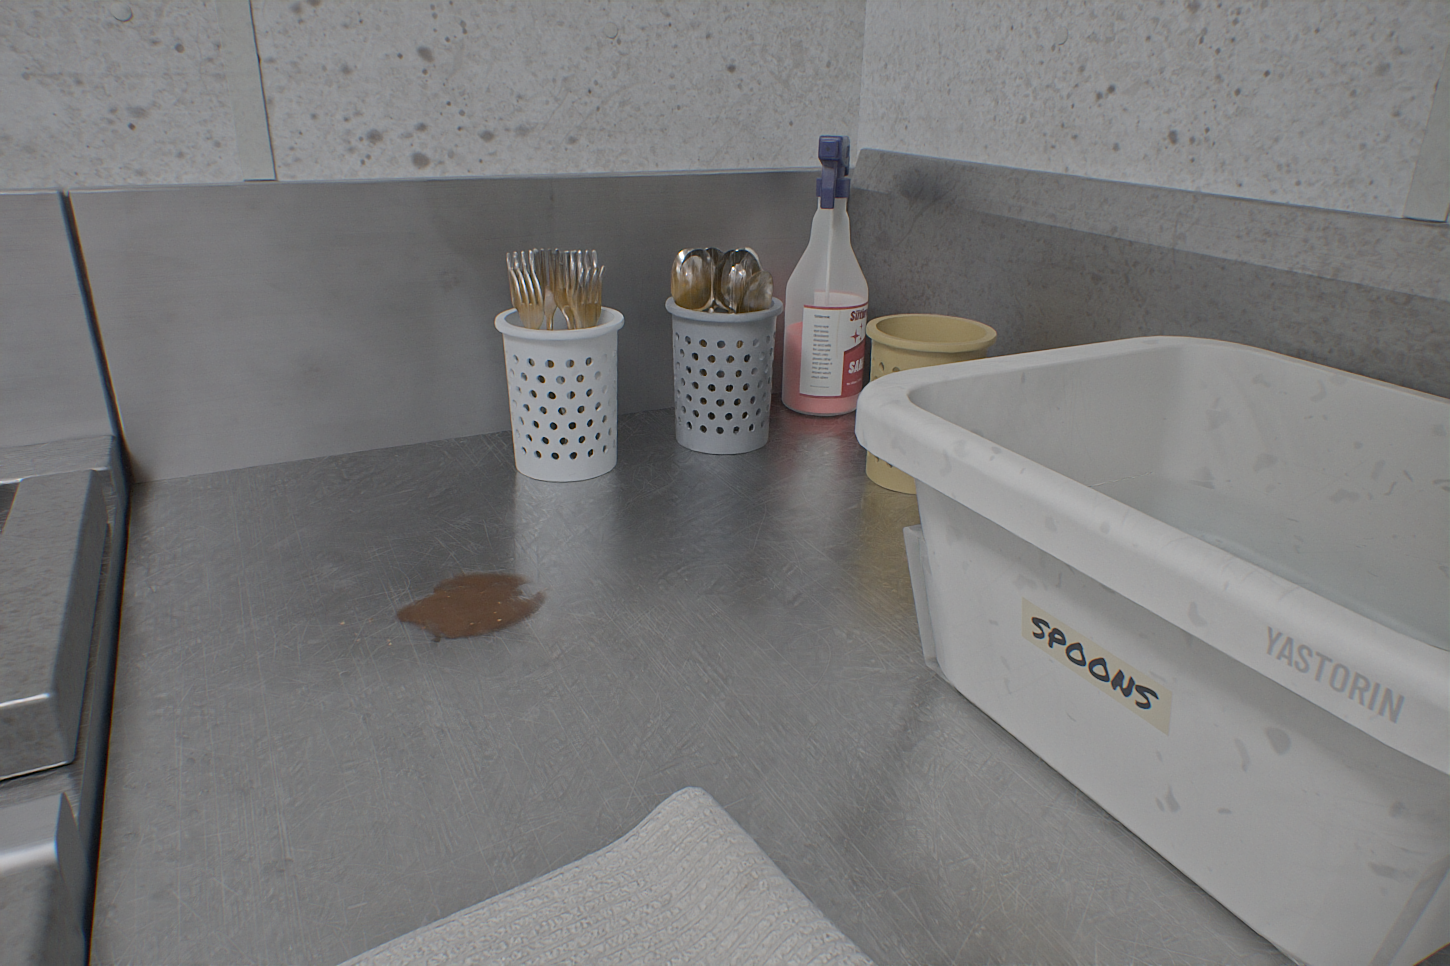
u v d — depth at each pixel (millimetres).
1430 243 596
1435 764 308
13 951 361
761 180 1050
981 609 543
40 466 780
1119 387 659
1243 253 697
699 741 553
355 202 875
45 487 698
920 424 517
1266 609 351
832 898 450
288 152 858
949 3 950
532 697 588
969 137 955
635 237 1007
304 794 506
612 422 905
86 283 823
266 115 841
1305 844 390
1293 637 342
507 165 947
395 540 777
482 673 610
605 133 980
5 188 777
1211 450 685
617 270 1011
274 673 606
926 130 1008
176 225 818
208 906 438
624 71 968
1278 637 347
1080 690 487
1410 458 581
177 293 835
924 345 822
